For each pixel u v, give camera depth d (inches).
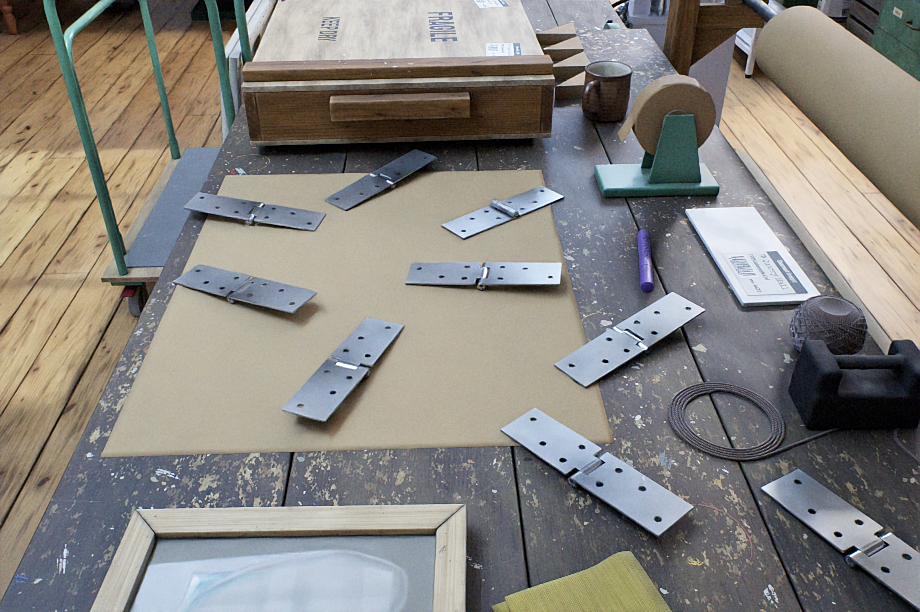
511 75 53.04
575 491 30.41
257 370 36.23
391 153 54.66
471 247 44.70
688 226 46.44
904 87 46.74
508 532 28.88
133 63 174.90
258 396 34.82
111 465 31.65
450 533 27.54
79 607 26.56
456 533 27.49
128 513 29.71
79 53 180.26
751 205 48.41
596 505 29.86
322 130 53.51
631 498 29.31
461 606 25.18
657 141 48.33
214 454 32.08
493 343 37.72
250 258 43.91
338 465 31.55
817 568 27.61
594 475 30.40
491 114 53.54
